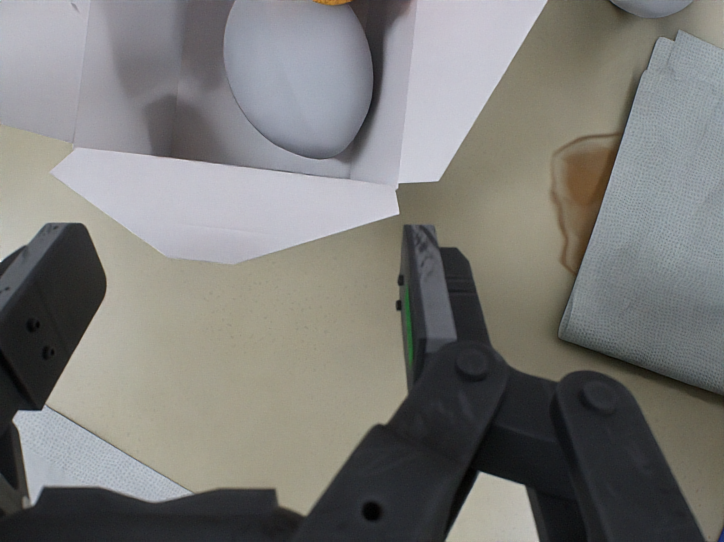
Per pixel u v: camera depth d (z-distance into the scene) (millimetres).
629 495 65
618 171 266
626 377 272
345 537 56
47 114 176
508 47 161
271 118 209
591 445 71
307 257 257
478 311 98
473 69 171
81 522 63
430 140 184
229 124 253
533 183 267
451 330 89
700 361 267
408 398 77
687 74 271
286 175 190
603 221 265
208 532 62
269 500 66
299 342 257
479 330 95
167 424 251
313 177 192
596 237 265
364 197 185
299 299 257
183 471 252
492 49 166
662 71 270
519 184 266
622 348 263
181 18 247
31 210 245
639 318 266
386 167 209
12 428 95
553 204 268
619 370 271
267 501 66
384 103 220
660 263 268
